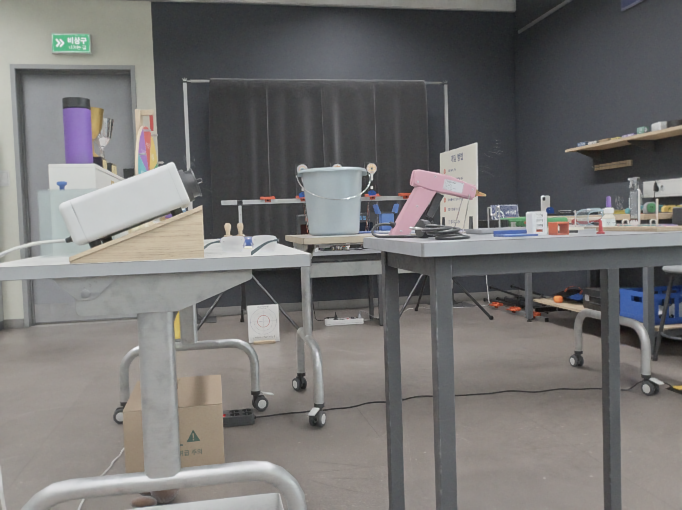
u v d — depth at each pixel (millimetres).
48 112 5298
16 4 5115
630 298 3657
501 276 6002
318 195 2596
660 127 3833
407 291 5832
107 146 5397
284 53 5534
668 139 3992
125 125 5418
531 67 5637
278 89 5295
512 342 3955
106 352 4067
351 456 2143
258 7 5476
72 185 1623
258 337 4207
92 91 5357
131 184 1186
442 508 1158
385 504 1775
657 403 2615
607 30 4551
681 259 1237
